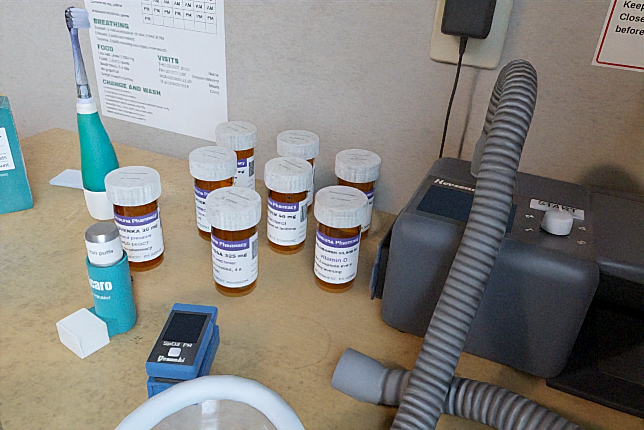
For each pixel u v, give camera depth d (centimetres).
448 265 35.2
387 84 55.9
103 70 71.5
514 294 34.1
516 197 39.5
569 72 48.3
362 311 42.8
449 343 30.1
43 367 35.6
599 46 46.3
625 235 35.5
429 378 29.6
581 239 34.5
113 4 66.0
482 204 31.1
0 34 76.7
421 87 54.5
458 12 46.3
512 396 29.2
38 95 79.1
